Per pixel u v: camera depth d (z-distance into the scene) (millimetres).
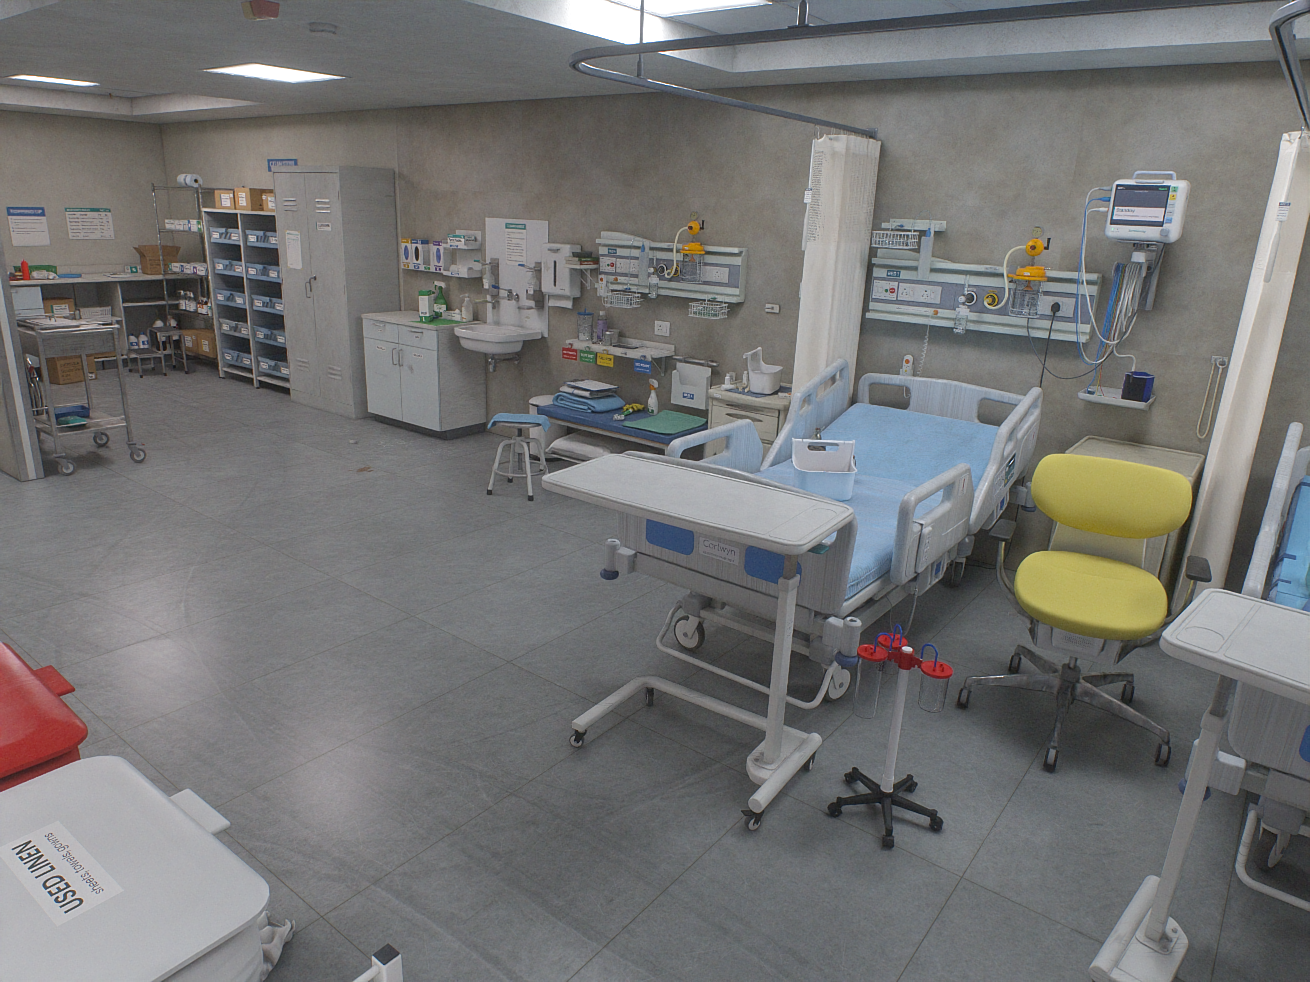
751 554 2845
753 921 2205
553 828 2508
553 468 5964
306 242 6936
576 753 2860
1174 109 3660
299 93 5968
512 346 6061
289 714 3004
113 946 978
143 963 962
